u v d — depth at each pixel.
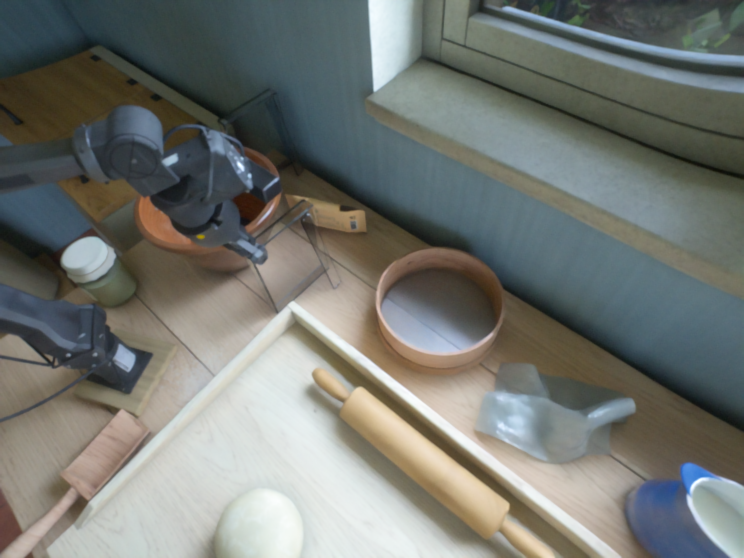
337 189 1.015
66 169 0.428
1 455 0.717
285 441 0.677
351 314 0.820
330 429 0.682
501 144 0.644
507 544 0.580
